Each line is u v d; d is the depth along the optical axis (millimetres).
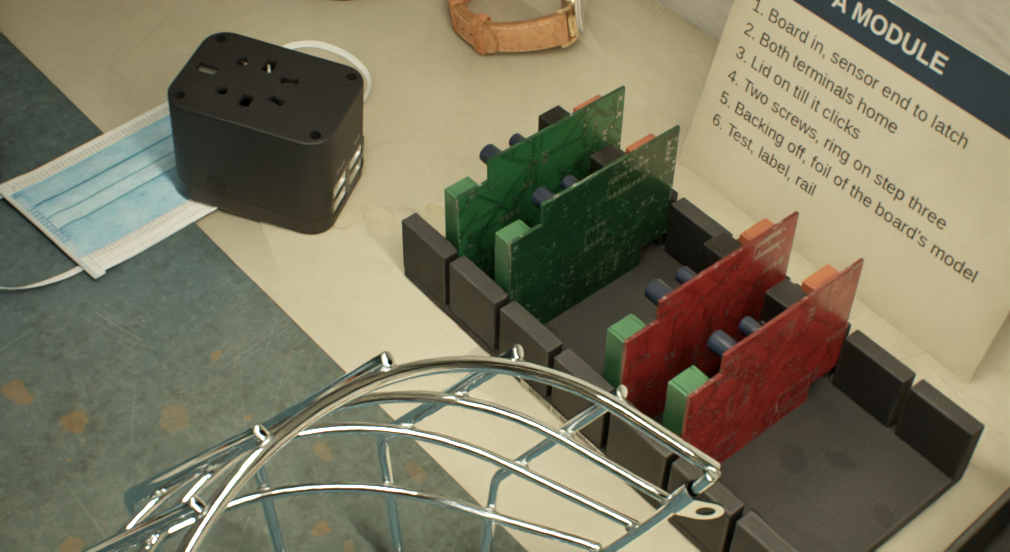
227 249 593
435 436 444
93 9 704
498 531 499
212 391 539
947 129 526
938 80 523
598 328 559
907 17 525
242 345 555
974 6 570
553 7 710
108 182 614
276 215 595
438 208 611
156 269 582
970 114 517
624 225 557
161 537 363
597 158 542
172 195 611
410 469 516
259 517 502
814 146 574
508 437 529
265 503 462
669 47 689
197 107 567
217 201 601
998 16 563
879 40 537
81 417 530
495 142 641
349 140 587
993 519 479
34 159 626
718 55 599
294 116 568
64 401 535
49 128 640
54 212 599
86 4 706
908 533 503
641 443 493
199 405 535
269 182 582
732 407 493
